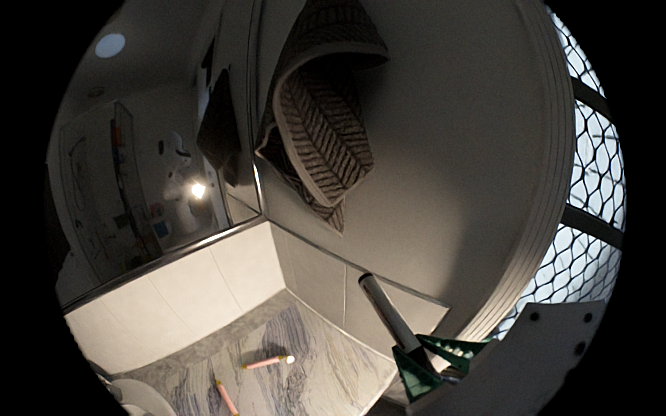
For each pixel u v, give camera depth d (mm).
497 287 136
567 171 57
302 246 415
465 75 115
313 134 189
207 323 370
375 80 186
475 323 163
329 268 369
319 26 99
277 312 504
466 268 180
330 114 188
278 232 483
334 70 172
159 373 150
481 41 80
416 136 181
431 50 125
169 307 273
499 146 119
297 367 325
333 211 263
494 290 140
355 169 209
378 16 137
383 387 261
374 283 168
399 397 407
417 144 184
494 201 139
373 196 250
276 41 267
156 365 168
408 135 188
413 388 55
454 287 197
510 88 85
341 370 320
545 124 64
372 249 282
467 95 124
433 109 156
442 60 123
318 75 171
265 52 301
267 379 277
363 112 215
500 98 99
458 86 126
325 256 363
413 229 222
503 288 131
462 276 186
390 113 192
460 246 181
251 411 175
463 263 182
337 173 213
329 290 403
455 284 195
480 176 145
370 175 242
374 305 148
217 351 321
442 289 211
